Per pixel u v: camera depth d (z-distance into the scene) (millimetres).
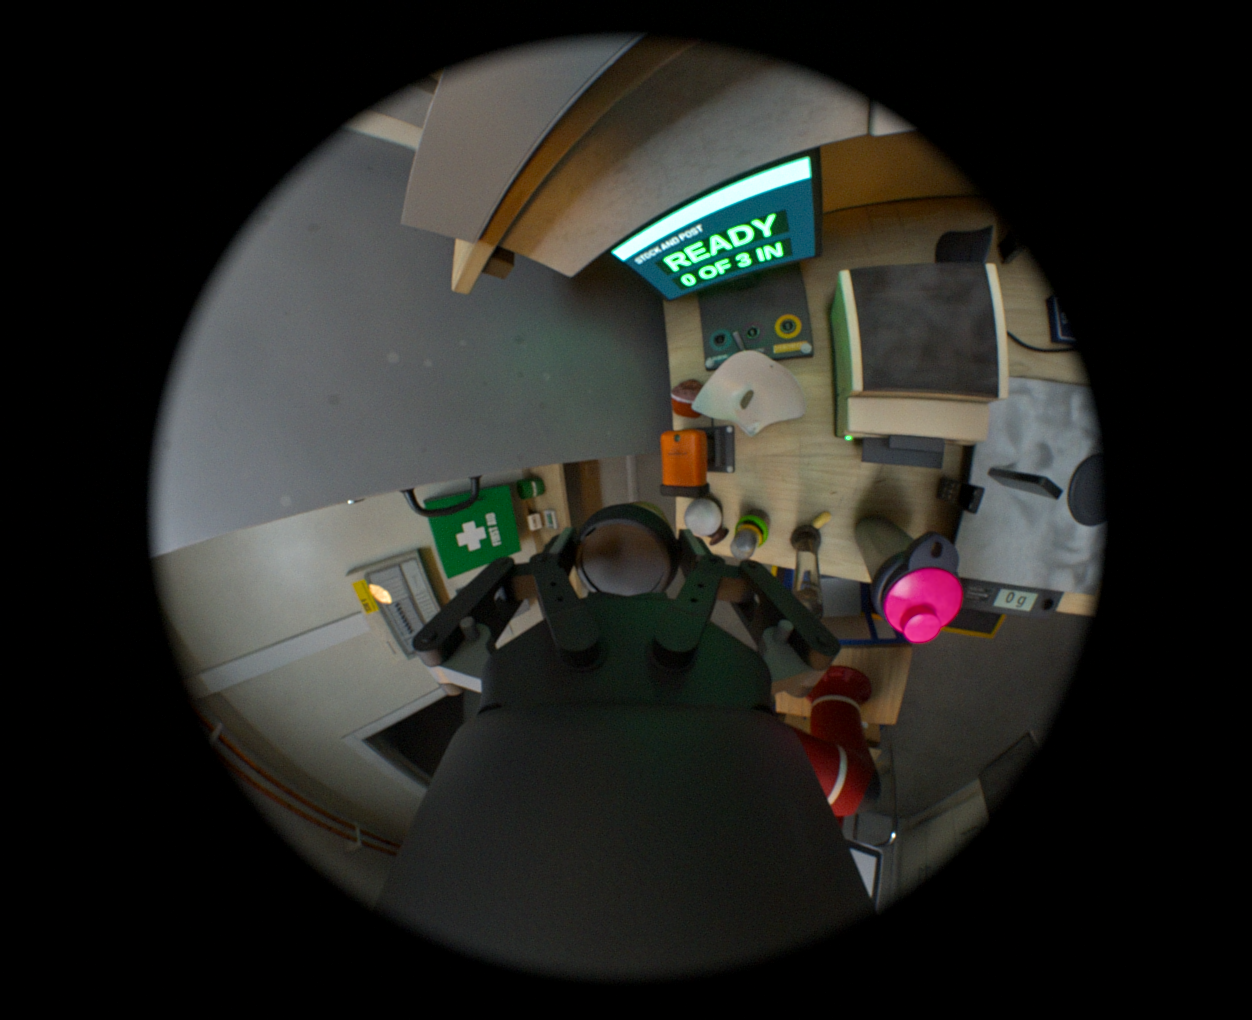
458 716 1454
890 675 348
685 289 277
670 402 554
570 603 69
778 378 301
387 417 157
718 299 334
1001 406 99
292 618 342
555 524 979
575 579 1020
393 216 91
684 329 411
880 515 275
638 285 406
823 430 310
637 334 425
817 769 215
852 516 307
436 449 200
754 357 293
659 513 151
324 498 121
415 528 695
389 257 109
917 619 123
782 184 88
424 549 725
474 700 1649
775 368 288
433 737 1204
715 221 147
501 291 212
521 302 235
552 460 318
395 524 636
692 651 51
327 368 105
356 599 493
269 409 73
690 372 433
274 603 301
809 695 495
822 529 346
